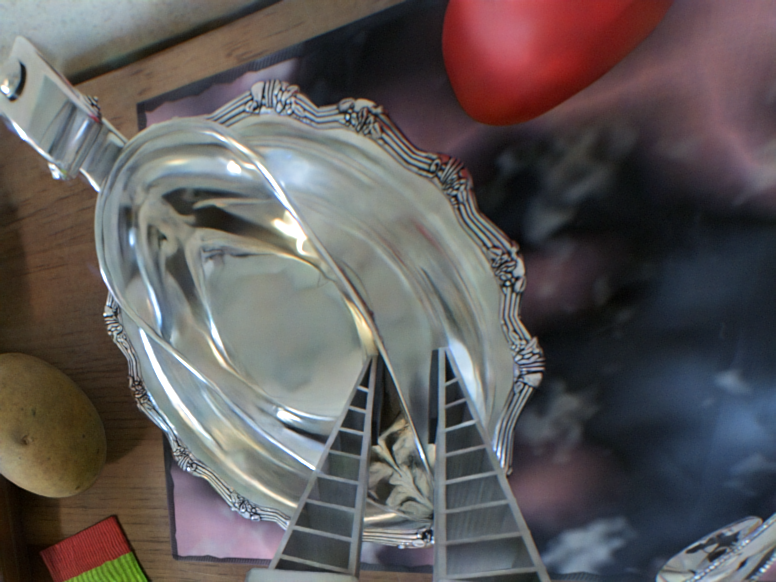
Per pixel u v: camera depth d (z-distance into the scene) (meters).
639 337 0.210
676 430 0.214
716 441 0.210
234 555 0.308
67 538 0.352
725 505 0.215
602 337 0.214
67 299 0.302
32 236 0.300
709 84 0.186
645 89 0.192
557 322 0.218
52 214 0.291
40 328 0.315
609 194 0.202
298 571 0.127
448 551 0.121
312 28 0.223
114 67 0.282
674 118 0.191
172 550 0.323
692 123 0.190
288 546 0.137
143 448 0.312
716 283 0.198
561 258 0.212
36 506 0.356
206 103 0.245
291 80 0.230
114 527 0.332
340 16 0.218
